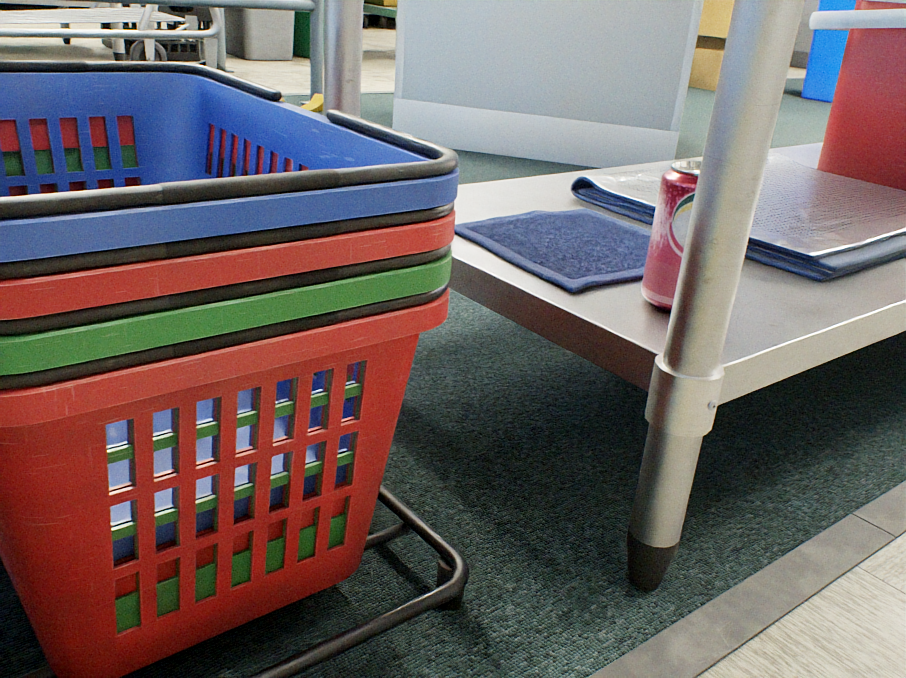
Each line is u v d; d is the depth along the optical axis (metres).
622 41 2.094
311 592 0.604
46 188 0.749
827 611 0.696
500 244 0.861
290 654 0.608
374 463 0.579
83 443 0.429
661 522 0.664
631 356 0.673
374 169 0.460
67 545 0.455
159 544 0.506
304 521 0.572
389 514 0.768
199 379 0.437
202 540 0.513
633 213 1.012
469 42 2.189
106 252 0.385
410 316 0.513
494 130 2.258
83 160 0.752
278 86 3.087
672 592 0.701
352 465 0.569
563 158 2.239
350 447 0.566
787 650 0.651
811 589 0.715
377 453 0.576
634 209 1.012
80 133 0.745
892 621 0.692
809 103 3.822
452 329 1.168
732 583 0.718
